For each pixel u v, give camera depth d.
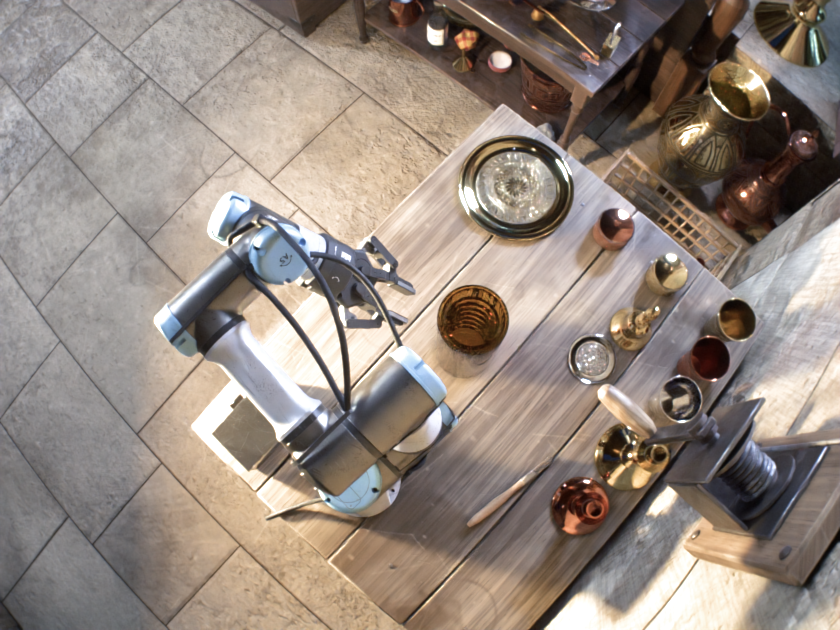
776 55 1.691
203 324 0.632
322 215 2.075
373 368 1.093
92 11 2.318
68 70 2.244
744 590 0.575
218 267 0.642
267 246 0.628
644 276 1.128
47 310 2.008
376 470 0.855
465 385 1.086
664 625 0.667
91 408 1.931
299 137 2.143
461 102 2.171
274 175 2.115
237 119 2.164
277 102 2.177
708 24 1.657
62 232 2.074
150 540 1.836
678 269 1.081
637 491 1.042
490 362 1.094
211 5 2.296
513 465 1.055
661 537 0.884
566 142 1.819
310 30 2.223
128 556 1.822
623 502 1.038
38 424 1.916
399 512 1.038
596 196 1.164
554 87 1.788
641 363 1.093
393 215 1.155
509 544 1.025
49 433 1.910
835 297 0.912
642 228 1.149
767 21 1.686
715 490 0.677
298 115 2.163
